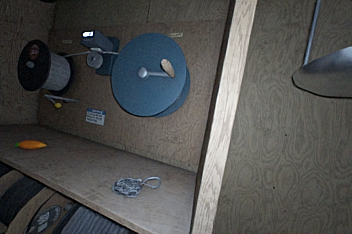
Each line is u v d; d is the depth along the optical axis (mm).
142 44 472
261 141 506
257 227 503
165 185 425
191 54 579
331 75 249
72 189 328
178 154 587
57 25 898
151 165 564
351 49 209
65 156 502
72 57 814
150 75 443
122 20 727
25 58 692
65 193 326
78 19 836
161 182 439
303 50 472
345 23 439
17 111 816
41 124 926
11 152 458
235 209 529
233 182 533
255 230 505
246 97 526
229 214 535
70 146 614
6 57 733
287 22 489
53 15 902
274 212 488
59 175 376
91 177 395
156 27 637
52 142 623
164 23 624
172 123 599
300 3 479
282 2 496
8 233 384
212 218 208
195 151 564
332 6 450
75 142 682
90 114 756
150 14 672
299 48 476
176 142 591
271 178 493
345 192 429
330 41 450
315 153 455
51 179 352
